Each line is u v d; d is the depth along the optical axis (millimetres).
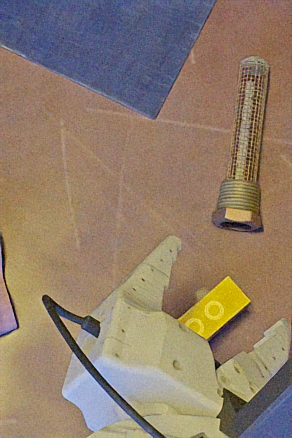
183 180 617
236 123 619
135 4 635
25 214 614
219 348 599
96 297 605
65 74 627
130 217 613
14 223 613
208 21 635
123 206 614
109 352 429
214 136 622
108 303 457
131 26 633
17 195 616
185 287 605
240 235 611
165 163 619
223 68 629
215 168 618
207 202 614
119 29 632
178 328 448
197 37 632
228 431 417
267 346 499
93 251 609
